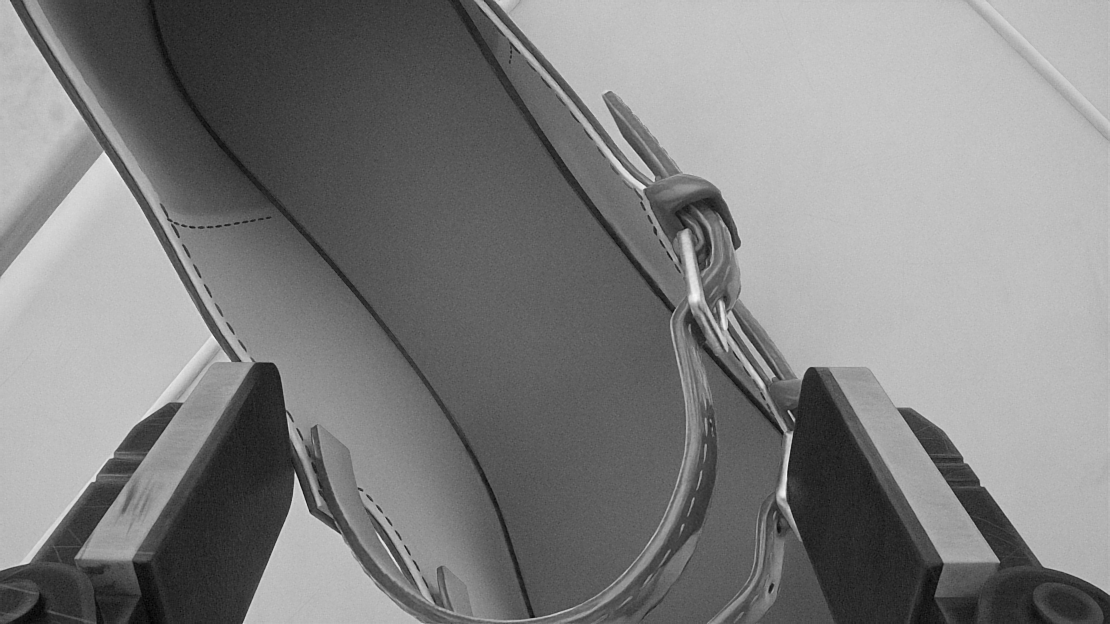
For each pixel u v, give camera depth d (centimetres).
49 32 9.2
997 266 18.5
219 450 8.5
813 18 18.0
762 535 11.2
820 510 9.9
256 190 14.3
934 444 9.4
